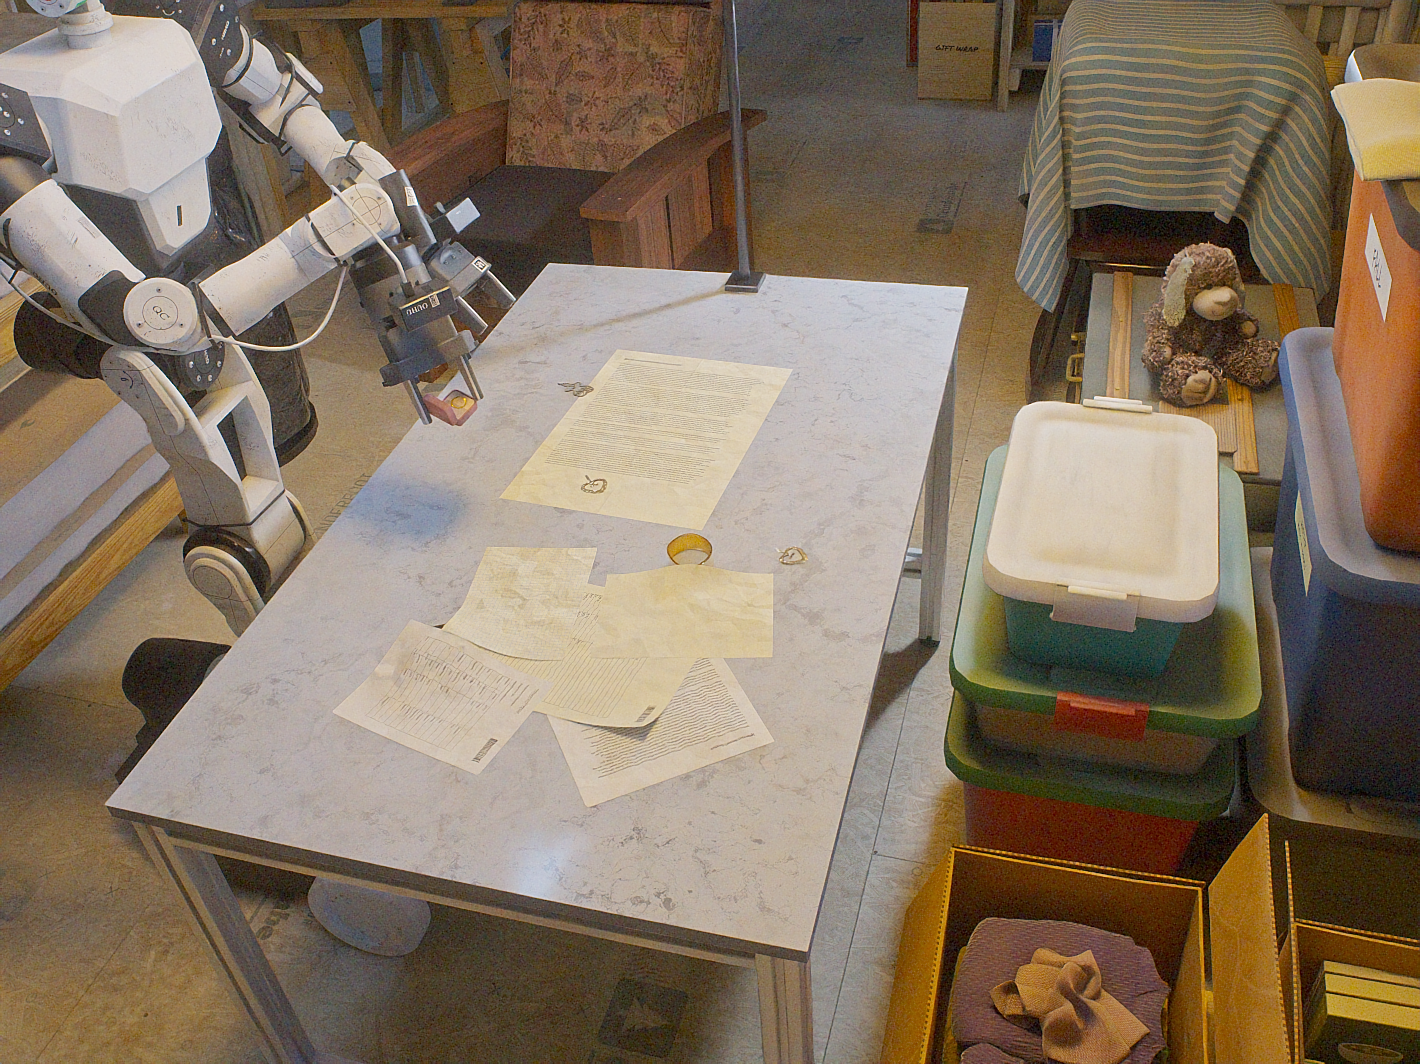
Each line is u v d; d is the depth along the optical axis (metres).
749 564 1.544
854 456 1.714
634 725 1.319
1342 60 2.876
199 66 1.524
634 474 1.718
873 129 4.920
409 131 5.276
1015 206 4.236
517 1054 1.884
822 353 1.947
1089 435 1.766
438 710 1.376
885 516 1.601
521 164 3.627
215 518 1.832
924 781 2.258
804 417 1.803
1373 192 1.492
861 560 1.534
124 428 2.682
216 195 2.898
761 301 2.102
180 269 1.645
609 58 3.434
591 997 1.955
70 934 2.113
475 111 3.642
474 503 1.691
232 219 2.933
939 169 4.543
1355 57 1.518
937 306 2.044
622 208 2.924
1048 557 1.563
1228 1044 1.307
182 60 1.498
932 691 2.437
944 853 2.127
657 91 3.405
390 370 1.489
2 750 2.486
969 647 1.692
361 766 1.319
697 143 3.245
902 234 4.117
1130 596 1.478
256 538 1.842
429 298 1.410
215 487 1.791
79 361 1.697
